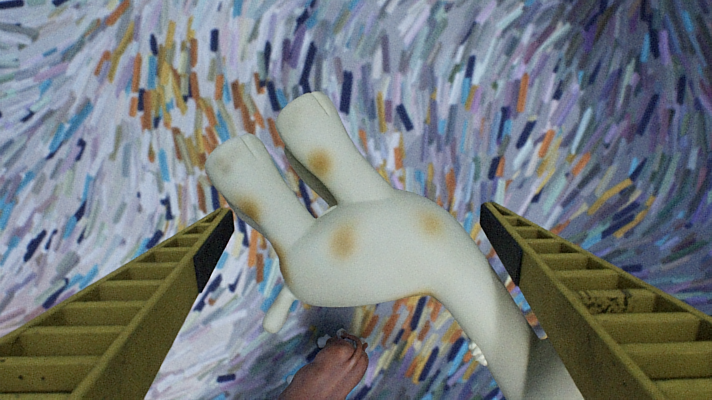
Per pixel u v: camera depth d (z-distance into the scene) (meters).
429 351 0.416
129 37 0.381
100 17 0.379
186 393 0.420
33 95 0.386
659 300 0.103
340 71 0.386
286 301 0.155
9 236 0.401
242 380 0.419
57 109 0.388
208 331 0.413
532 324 0.414
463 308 0.149
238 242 0.403
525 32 0.382
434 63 0.385
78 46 0.382
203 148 0.393
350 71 0.386
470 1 0.379
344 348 0.349
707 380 0.077
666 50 0.385
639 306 0.105
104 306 0.104
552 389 0.130
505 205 0.400
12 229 0.400
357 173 0.155
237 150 0.157
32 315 0.410
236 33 0.381
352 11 0.380
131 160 0.394
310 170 0.163
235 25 0.380
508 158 0.395
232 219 0.168
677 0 0.380
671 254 0.407
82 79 0.385
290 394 0.358
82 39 0.381
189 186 0.397
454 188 0.398
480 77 0.387
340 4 0.379
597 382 0.090
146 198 0.398
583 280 0.114
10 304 0.409
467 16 0.381
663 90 0.389
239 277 0.407
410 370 0.418
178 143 0.392
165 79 0.385
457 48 0.384
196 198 0.398
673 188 0.399
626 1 0.380
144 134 0.391
